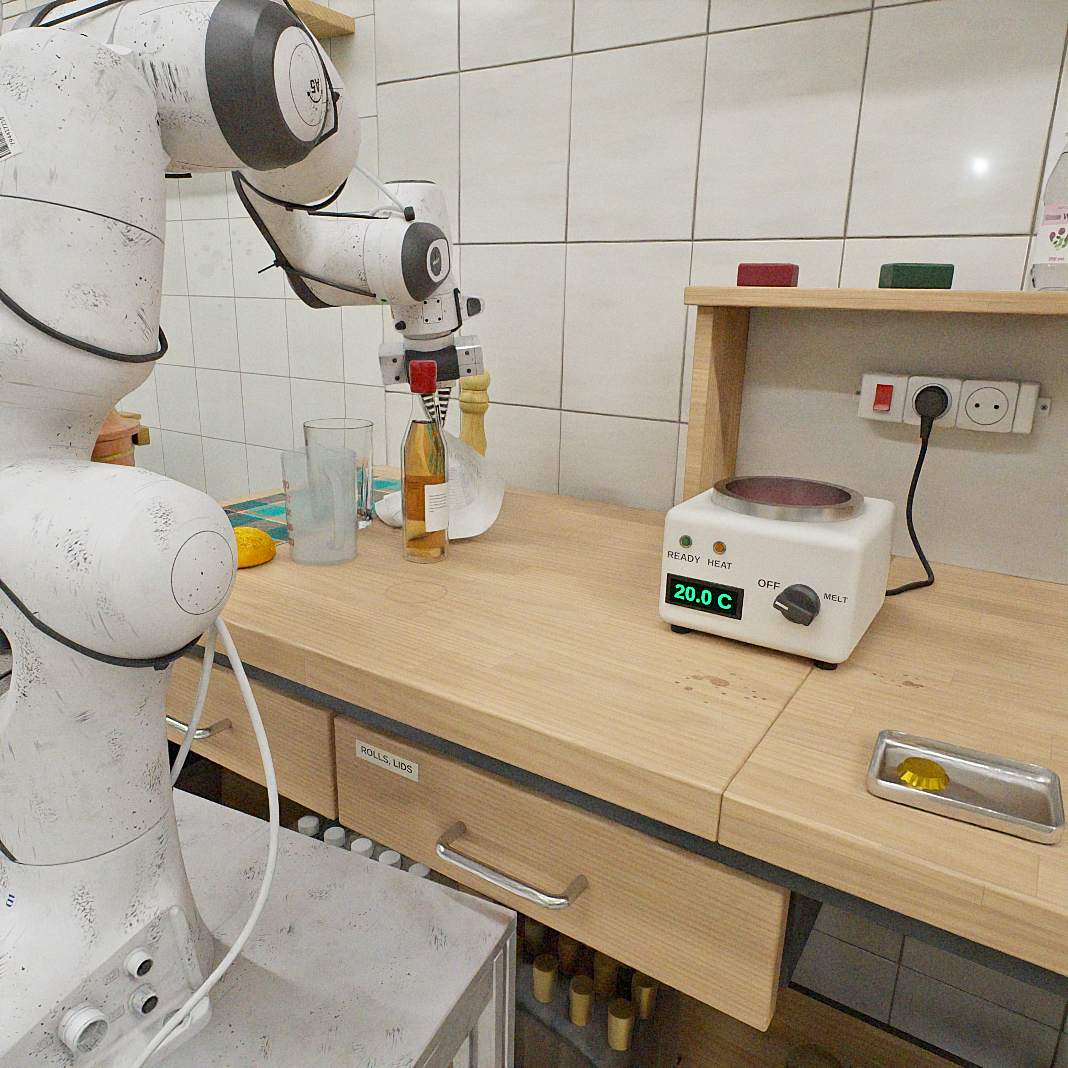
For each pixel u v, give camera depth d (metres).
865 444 1.025
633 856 0.608
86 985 0.509
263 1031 0.559
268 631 0.760
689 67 1.078
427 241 0.914
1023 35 0.883
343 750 0.768
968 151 0.932
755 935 0.565
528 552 1.012
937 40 0.925
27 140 0.439
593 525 1.139
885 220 0.993
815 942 1.265
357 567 0.942
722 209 1.095
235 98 0.509
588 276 1.224
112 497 0.444
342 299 0.947
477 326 1.353
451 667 0.695
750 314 1.067
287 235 0.857
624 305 1.203
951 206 0.953
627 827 0.616
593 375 1.256
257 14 0.505
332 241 0.913
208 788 1.433
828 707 0.642
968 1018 1.159
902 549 1.029
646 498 1.254
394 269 0.903
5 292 0.443
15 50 0.443
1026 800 0.520
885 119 0.970
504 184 1.266
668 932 0.606
